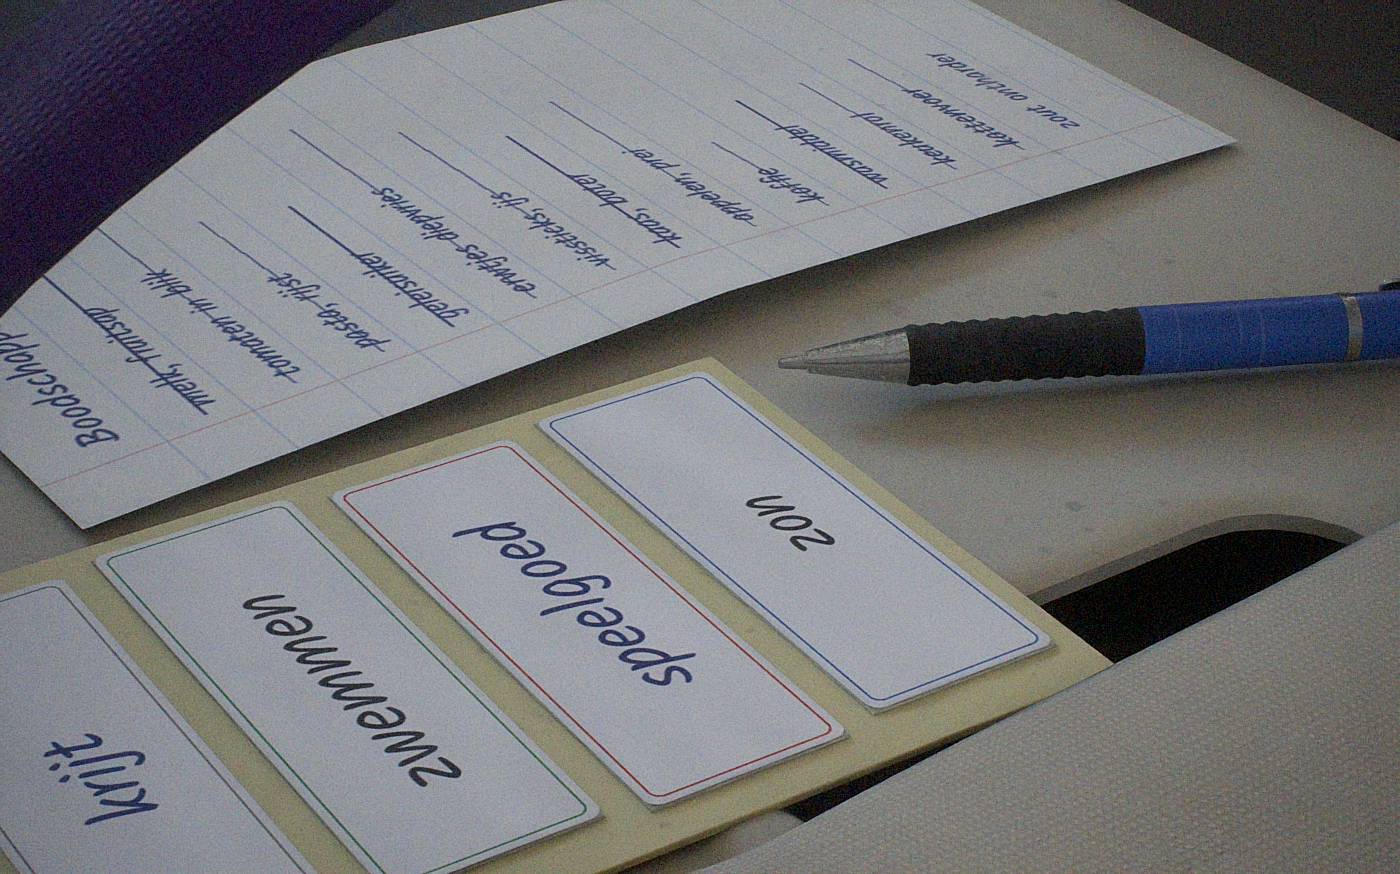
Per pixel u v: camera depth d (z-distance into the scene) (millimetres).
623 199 497
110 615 401
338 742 378
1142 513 427
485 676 391
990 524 428
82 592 405
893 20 564
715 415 445
